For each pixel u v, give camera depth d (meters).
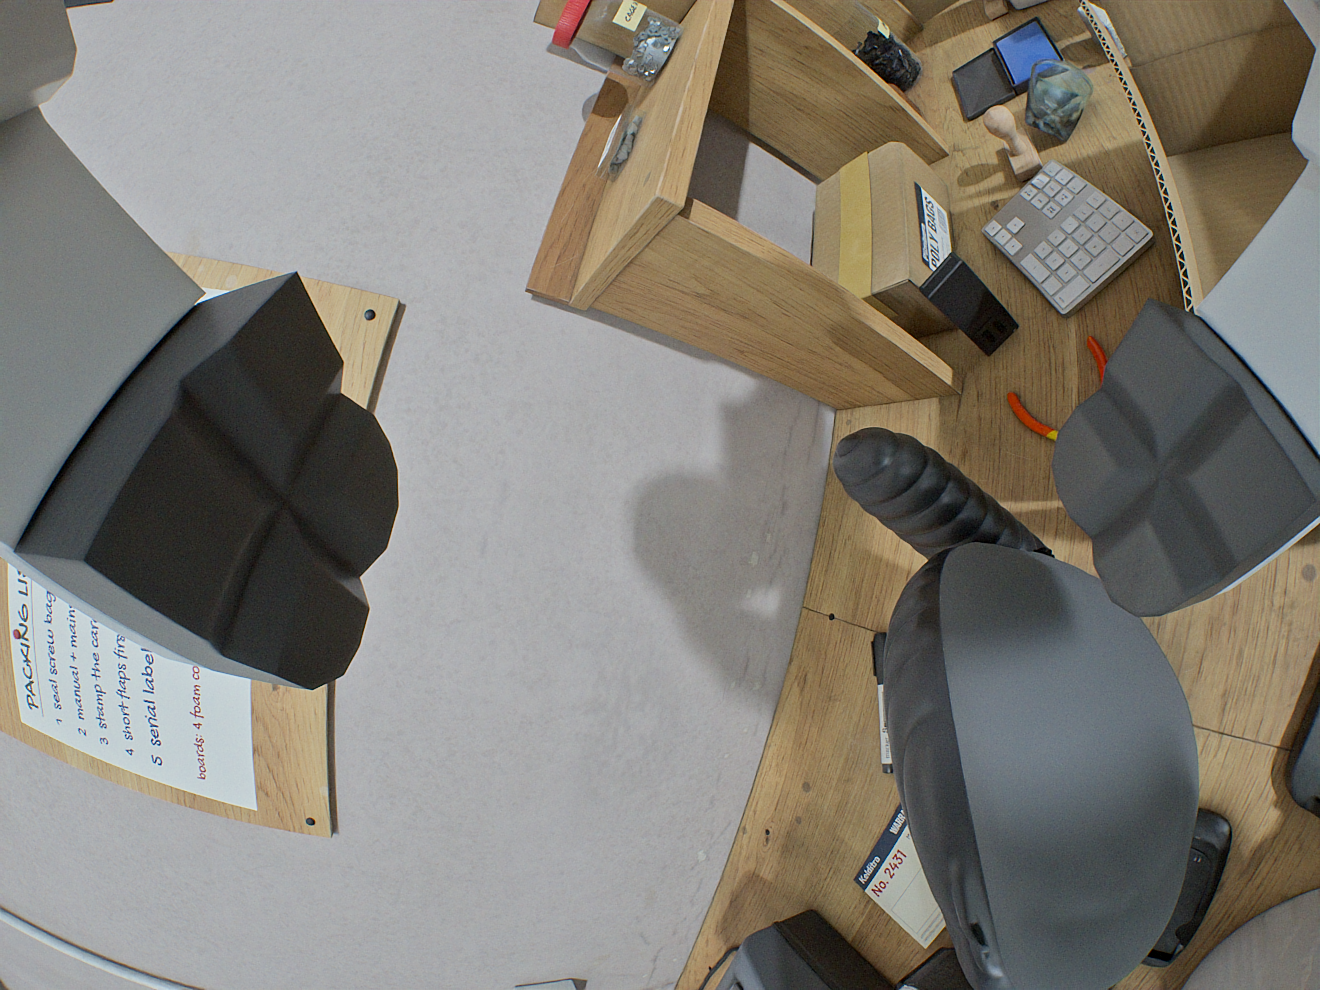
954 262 0.282
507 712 0.393
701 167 0.460
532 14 0.354
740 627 0.504
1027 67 0.268
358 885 0.317
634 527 0.442
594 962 0.440
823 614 0.496
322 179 0.292
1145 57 0.107
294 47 0.247
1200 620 0.159
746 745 0.520
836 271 0.433
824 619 0.492
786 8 0.282
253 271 0.268
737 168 0.482
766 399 0.506
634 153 0.305
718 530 0.484
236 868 0.256
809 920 0.343
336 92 0.280
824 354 0.390
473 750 0.378
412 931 0.338
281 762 0.287
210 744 0.256
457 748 0.371
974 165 0.367
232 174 0.249
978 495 0.144
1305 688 0.075
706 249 0.271
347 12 0.262
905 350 0.336
